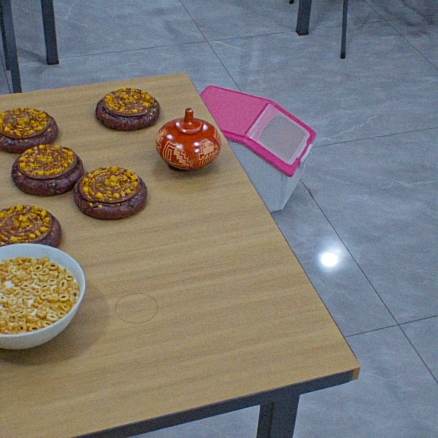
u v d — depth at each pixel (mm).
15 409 916
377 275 2218
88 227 1166
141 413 919
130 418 913
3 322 949
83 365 969
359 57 3190
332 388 1908
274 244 1156
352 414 1853
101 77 2980
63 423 904
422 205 2470
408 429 1827
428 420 1849
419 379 1941
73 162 1238
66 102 1425
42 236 1105
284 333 1024
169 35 3263
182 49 3176
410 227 2385
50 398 930
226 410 950
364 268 2238
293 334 1023
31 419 906
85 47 3154
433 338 2046
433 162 2650
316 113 2853
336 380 985
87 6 3436
